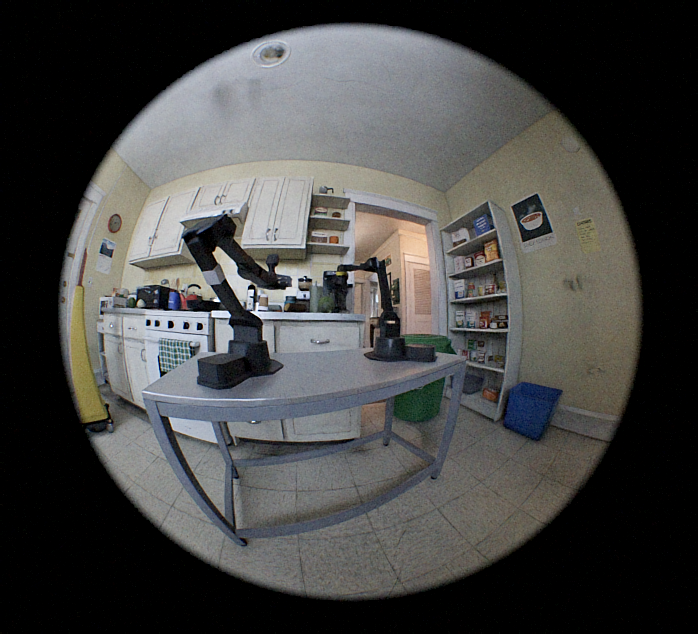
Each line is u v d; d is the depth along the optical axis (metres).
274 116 0.825
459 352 1.617
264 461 0.608
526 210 0.882
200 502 0.139
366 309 5.390
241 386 0.317
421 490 0.527
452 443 0.873
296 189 1.193
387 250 3.848
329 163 1.602
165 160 0.707
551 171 0.440
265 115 0.783
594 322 0.377
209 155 1.030
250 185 1.102
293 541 0.227
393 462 0.792
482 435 0.855
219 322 0.819
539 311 0.914
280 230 1.159
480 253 1.455
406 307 3.208
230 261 1.349
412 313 3.254
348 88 0.606
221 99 0.392
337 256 1.576
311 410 0.323
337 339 0.947
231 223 0.287
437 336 1.402
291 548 0.187
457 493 0.435
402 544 0.218
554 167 0.385
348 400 0.364
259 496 0.443
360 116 0.938
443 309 1.796
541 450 0.408
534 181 0.670
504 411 0.996
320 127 1.066
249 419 0.261
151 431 0.486
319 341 0.881
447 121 0.806
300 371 0.482
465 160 1.257
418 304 3.325
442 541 0.180
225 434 0.740
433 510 0.374
